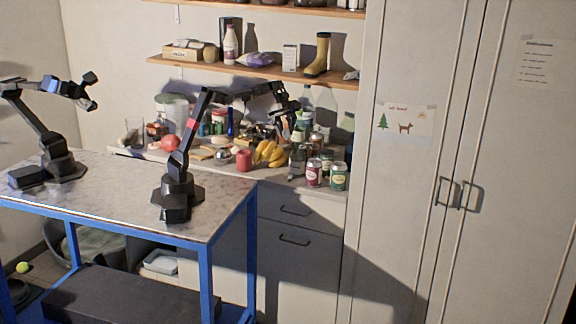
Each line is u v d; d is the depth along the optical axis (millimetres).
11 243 2773
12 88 1897
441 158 1618
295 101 2035
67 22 2813
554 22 1345
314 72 2117
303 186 1977
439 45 1488
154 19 2567
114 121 2958
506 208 1594
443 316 1847
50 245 2800
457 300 1797
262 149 2136
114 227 1692
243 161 2058
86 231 3073
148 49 2655
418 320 1900
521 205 1571
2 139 2595
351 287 1970
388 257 1846
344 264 1941
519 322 1730
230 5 2128
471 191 1620
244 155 2048
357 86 2035
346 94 2296
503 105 1479
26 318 2181
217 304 2166
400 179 1706
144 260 2635
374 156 1713
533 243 1602
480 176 1589
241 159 2056
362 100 1653
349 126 2351
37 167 1930
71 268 2783
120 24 2668
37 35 2681
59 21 2803
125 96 2848
